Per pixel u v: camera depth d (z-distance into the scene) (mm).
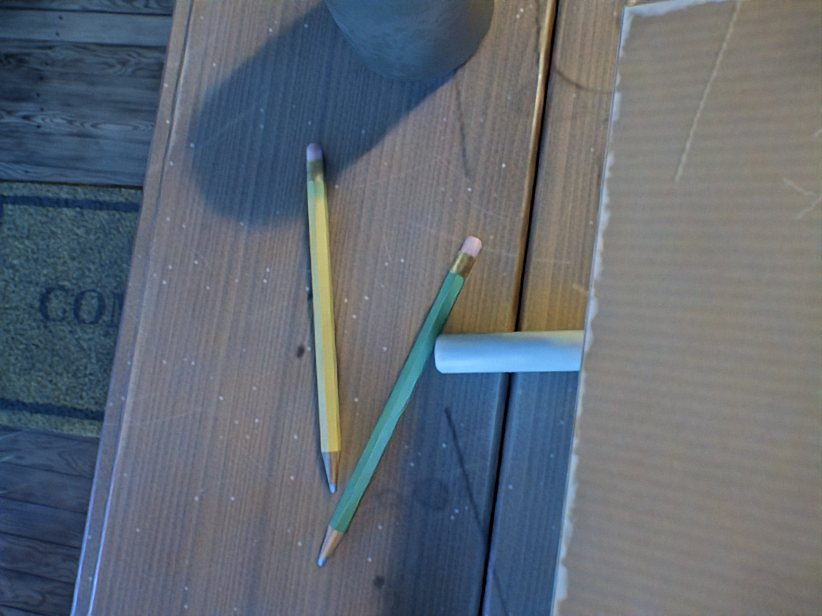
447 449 254
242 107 283
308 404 265
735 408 134
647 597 138
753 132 140
